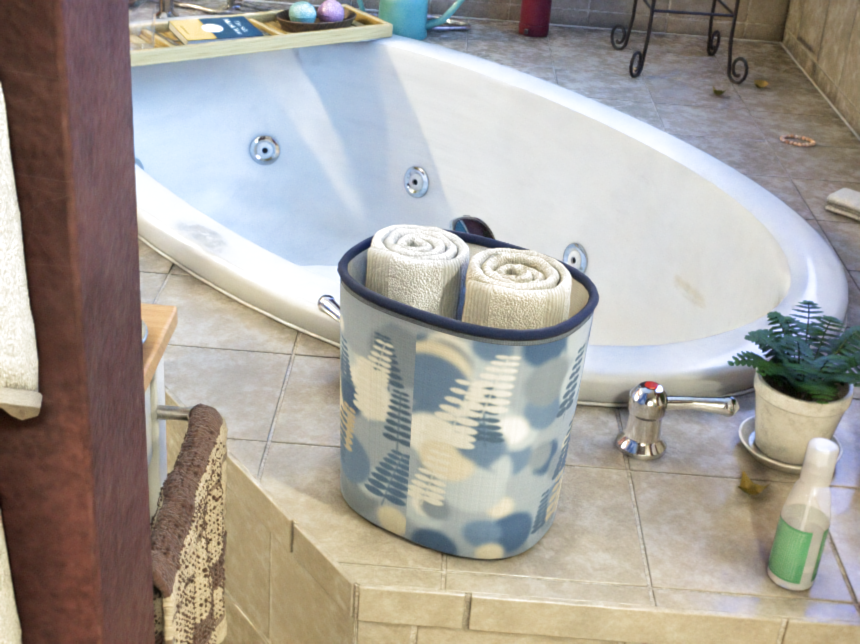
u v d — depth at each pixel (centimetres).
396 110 285.2
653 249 233.3
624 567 126.6
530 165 261.2
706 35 326.3
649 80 286.5
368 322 118.9
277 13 281.7
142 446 79.3
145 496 81.4
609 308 245.5
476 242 130.9
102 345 67.7
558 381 117.6
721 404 141.6
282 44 269.7
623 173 239.2
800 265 187.0
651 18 283.9
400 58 281.1
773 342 140.1
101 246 65.9
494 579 123.4
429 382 117.4
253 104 294.4
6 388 57.2
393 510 126.7
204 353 159.4
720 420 153.7
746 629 121.8
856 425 155.1
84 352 64.5
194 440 111.9
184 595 102.9
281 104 294.8
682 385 155.2
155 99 281.8
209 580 113.2
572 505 135.6
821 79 288.7
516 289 115.4
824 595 125.0
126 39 67.6
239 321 167.7
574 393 122.5
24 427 66.4
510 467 119.9
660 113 264.7
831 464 143.7
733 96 279.8
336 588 124.3
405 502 125.3
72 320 63.3
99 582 71.4
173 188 288.9
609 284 245.4
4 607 68.9
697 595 123.5
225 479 119.9
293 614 135.2
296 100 294.2
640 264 237.0
